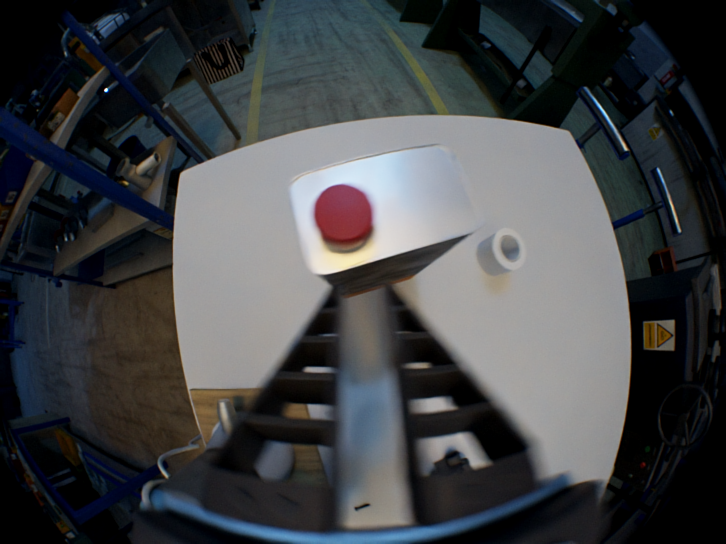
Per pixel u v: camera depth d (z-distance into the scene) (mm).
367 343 305
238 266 328
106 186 347
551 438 259
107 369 1033
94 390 1009
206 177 357
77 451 701
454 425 54
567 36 322
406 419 55
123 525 728
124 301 1099
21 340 1135
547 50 477
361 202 112
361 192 113
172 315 1069
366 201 112
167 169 609
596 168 1107
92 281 911
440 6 1175
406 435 53
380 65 1284
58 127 184
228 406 245
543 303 299
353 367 301
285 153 354
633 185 1076
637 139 945
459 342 299
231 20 1242
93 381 1020
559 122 832
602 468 217
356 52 1326
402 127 354
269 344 310
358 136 353
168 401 995
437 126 353
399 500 262
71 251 592
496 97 1215
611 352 272
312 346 75
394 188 133
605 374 266
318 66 1306
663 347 251
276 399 63
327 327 90
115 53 685
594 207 319
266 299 319
